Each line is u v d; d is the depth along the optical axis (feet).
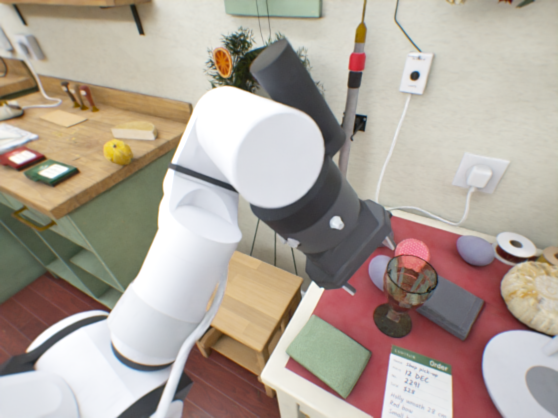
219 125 0.616
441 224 2.354
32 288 4.953
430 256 2.109
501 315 1.749
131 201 2.761
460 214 2.337
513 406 1.350
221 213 0.884
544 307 1.608
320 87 2.248
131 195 2.741
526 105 1.711
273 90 0.685
